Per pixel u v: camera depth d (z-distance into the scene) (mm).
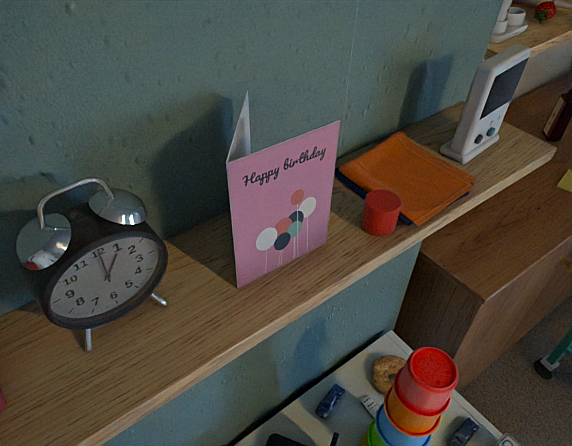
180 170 447
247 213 386
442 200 527
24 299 425
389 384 968
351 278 466
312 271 461
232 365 746
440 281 1035
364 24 485
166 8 350
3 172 348
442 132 639
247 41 410
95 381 377
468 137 562
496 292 951
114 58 348
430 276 1055
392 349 1056
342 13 458
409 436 731
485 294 946
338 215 519
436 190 539
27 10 299
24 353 393
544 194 1168
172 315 422
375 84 553
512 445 879
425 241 1046
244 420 909
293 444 898
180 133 422
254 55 423
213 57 398
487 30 633
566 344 1542
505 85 541
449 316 1063
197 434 814
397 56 548
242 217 385
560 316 1879
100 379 378
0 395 353
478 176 572
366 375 1010
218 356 394
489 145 608
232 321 418
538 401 1631
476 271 988
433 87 633
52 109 342
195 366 387
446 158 597
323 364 999
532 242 1051
